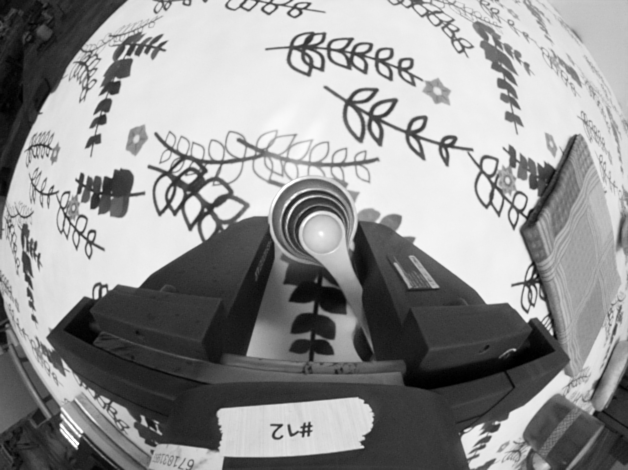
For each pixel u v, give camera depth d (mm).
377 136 126
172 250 128
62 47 885
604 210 115
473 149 127
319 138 126
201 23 120
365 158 127
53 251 127
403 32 123
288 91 125
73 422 95
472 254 130
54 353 132
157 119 124
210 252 80
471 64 124
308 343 131
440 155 127
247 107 125
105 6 878
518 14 119
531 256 131
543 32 119
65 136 122
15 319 130
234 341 57
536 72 123
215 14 120
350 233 106
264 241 95
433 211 129
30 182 123
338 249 94
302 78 124
